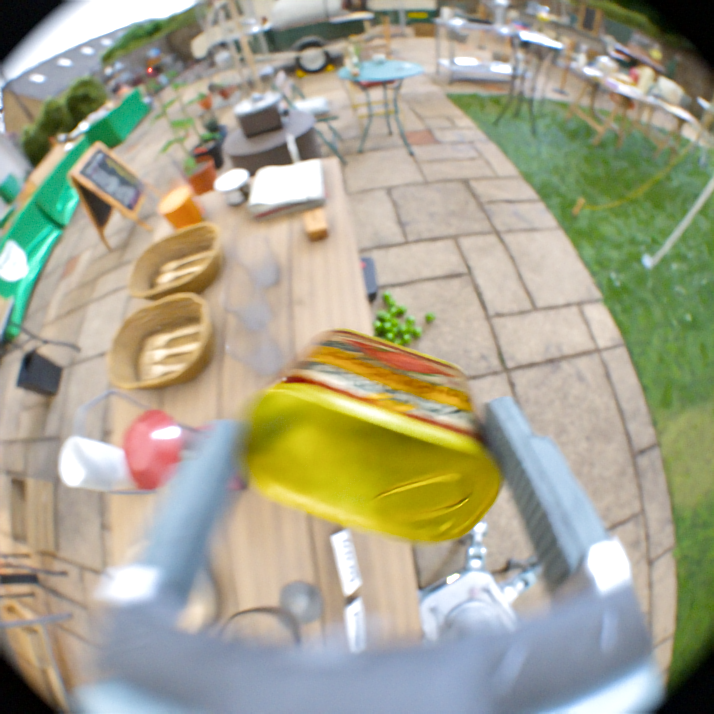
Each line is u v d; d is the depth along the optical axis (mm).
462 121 2360
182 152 2901
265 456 118
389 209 1887
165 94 5356
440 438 96
